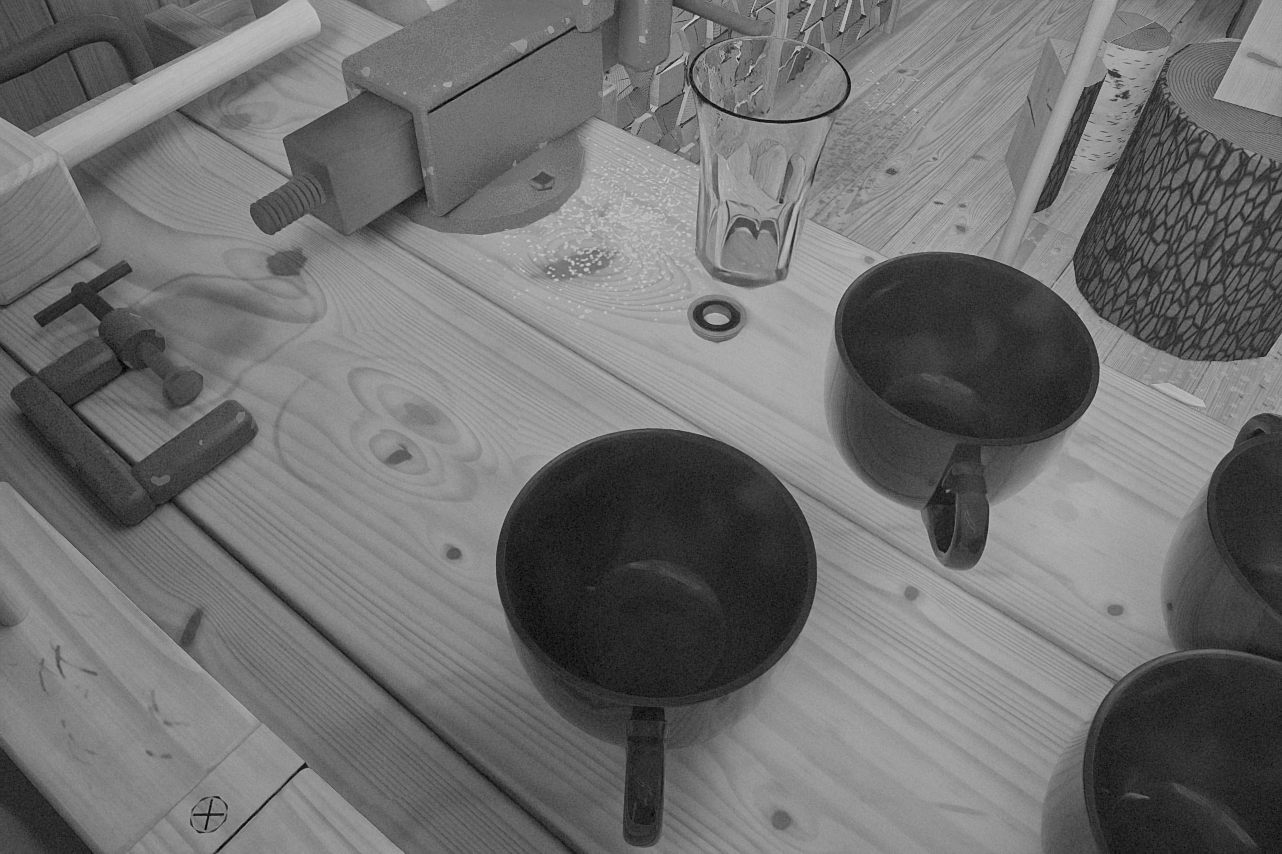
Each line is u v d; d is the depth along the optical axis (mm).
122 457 506
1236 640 379
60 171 557
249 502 487
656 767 337
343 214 555
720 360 555
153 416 520
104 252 604
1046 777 406
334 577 461
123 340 524
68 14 1231
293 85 727
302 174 552
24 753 357
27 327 561
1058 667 439
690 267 605
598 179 660
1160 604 460
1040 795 401
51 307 551
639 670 426
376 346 557
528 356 554
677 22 1737
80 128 609
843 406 452
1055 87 1905
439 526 480
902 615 454
